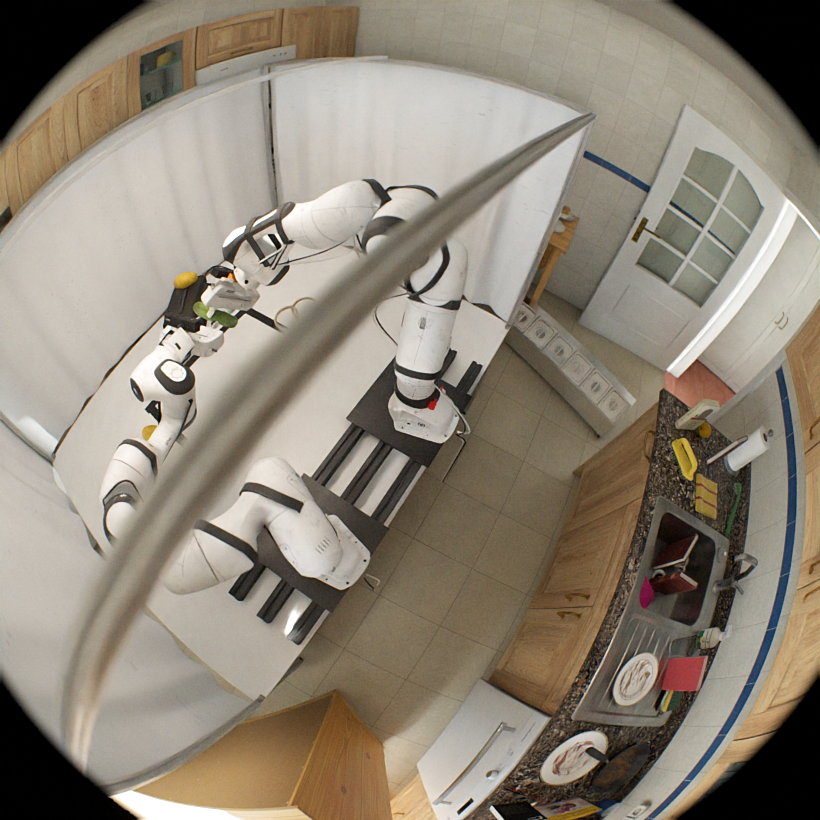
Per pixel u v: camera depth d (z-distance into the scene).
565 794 0.471
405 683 1.398
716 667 0.601
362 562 0.949
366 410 1.177
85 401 1.235
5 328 0.531
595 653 0.756
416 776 0.998
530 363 2.284
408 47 1.453
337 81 0.896
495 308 1.486
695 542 0.912
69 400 1.008
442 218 0.203
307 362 0.150
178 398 0.740
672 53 0.540
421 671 1.436
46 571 0.431
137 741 0.220
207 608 0.864
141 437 1.087
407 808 0.744
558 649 0.998
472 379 1.278
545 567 1.730
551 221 1.002
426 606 1.602
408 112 0.941
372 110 0.986
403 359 0.824
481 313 1.489
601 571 1.075
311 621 0.865
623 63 0.903
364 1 1.075
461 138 0.957
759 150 0.662
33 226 0.468
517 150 0.291
